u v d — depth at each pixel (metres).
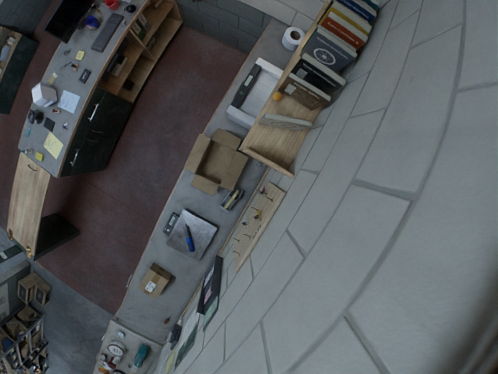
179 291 1.773
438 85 0.323
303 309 0.431
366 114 0.598
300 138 1.120
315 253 0.515
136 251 2.651
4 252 1.457
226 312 0.859
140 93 2.372
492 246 0.142
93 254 2.647
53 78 1.448
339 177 0.593
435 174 0.275
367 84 0.678
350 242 0.412
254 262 0.894
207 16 1.878
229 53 2.336
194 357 0.881
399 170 0.368
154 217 2.591
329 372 0.265
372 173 0.452
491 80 0.186
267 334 0.496
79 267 2.673
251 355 0.497
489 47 0.184
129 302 1.784
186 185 1.643
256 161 1.631
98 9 1.371
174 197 1.654
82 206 2.546
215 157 1.615
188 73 2.358
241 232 1.316
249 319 0.636
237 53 2.338
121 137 2.440
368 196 0.428
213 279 1.211
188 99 2.404
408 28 0.507
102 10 1.376
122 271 2.690
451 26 0.296
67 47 1.412
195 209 1.671
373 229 0.367
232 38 2.141
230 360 0.576
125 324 1.878
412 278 0.237
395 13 0.641
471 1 0.214
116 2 1.305
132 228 2.605
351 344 0.267
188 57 2.328
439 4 0.346
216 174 1.633
